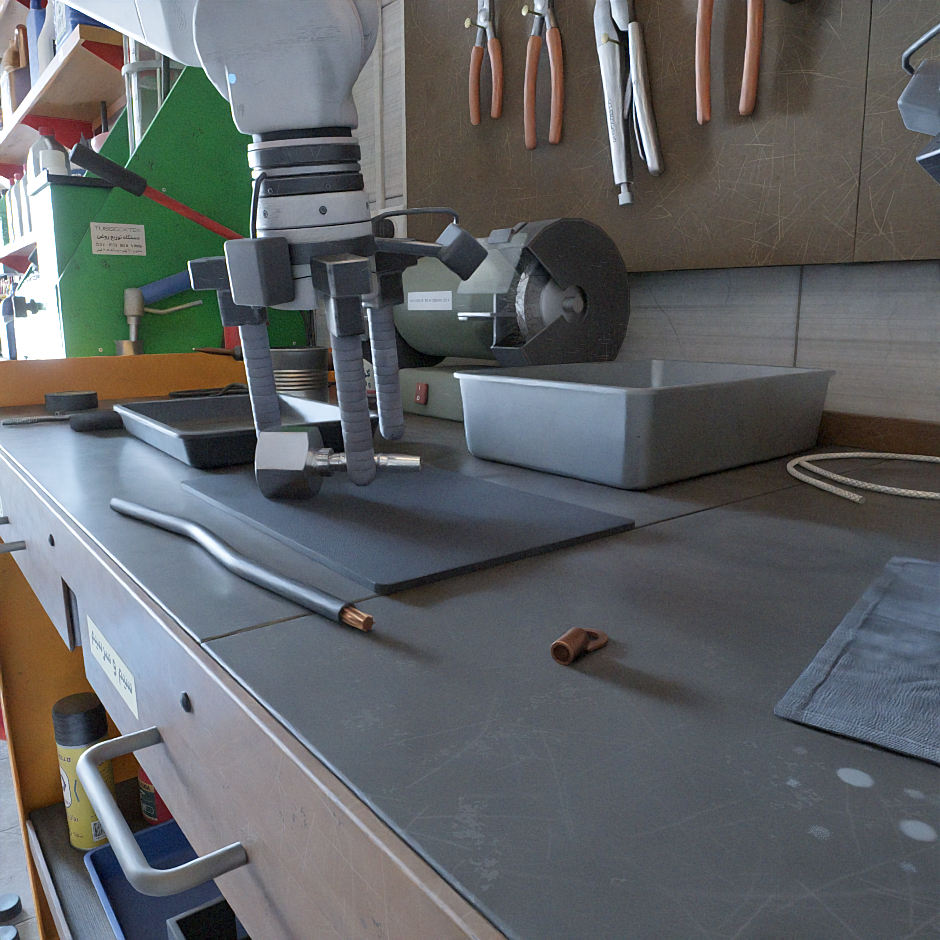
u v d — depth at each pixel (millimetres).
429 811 183
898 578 339
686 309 820
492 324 807
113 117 2397
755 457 595
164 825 995
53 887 928
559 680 249
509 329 807
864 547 388
